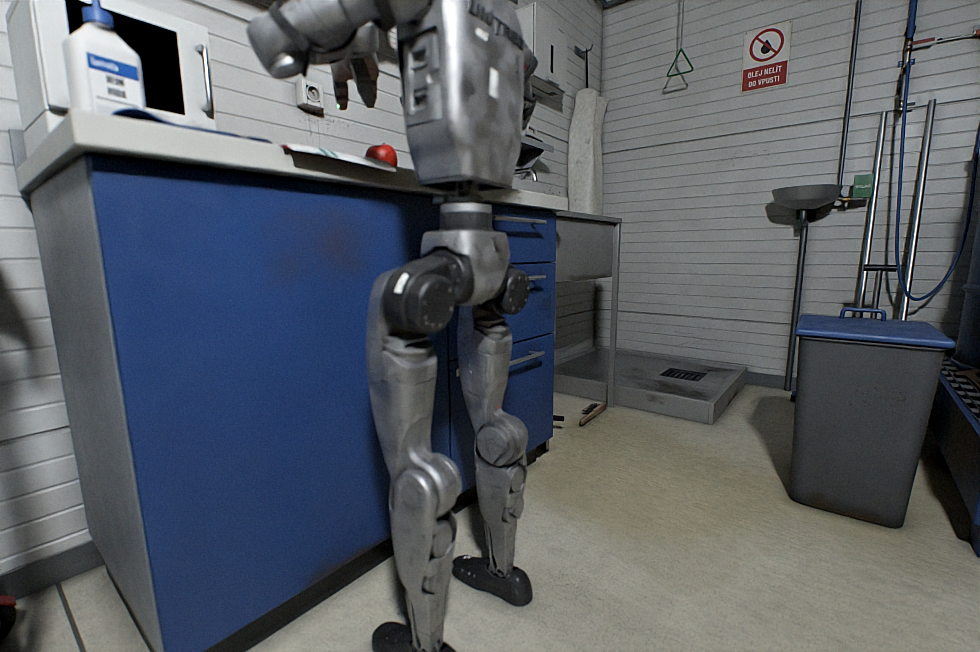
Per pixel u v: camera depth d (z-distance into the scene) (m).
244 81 1.196
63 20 0.709
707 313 2.570
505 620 0.892
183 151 0.594
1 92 0.858
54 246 0.780
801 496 1.285
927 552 1.076
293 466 0.795
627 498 1.333
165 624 0.658
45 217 0.801
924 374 1.077
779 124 2.234
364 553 1.017
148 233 0.597
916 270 1.991
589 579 1.003
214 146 0.622
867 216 2.072
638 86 2.636
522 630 0.868
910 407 1.104
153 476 0.629
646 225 2.719
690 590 0.966
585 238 1.773
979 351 1.564
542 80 2.056
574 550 1.102
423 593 0.723
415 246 0.967
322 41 0.610
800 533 1.157
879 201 2.038
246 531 0.741
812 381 1.219
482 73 0.641
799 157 2.202
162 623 0.655
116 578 0.853
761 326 2.407
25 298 0.913
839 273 2.166
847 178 2.098
